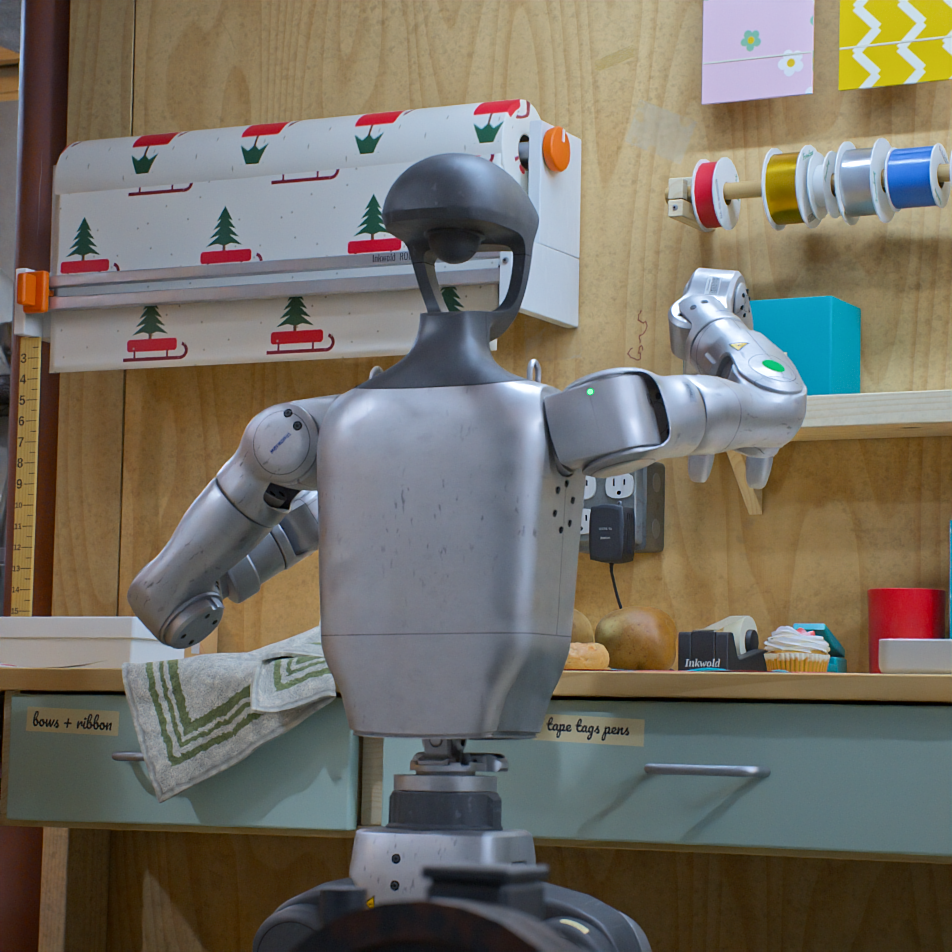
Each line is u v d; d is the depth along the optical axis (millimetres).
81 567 3420
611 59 3148
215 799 2611
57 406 3497
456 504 2168
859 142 3000
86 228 3284
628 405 2177
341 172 3128
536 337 3159
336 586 2214
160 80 3433
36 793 2706
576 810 2438
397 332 3074
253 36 3376
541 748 2459
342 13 3320
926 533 2924
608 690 2417
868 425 2837
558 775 2449
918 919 2890
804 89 2990
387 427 2202
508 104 3061
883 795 2311
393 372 2225
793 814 2345
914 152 2867
